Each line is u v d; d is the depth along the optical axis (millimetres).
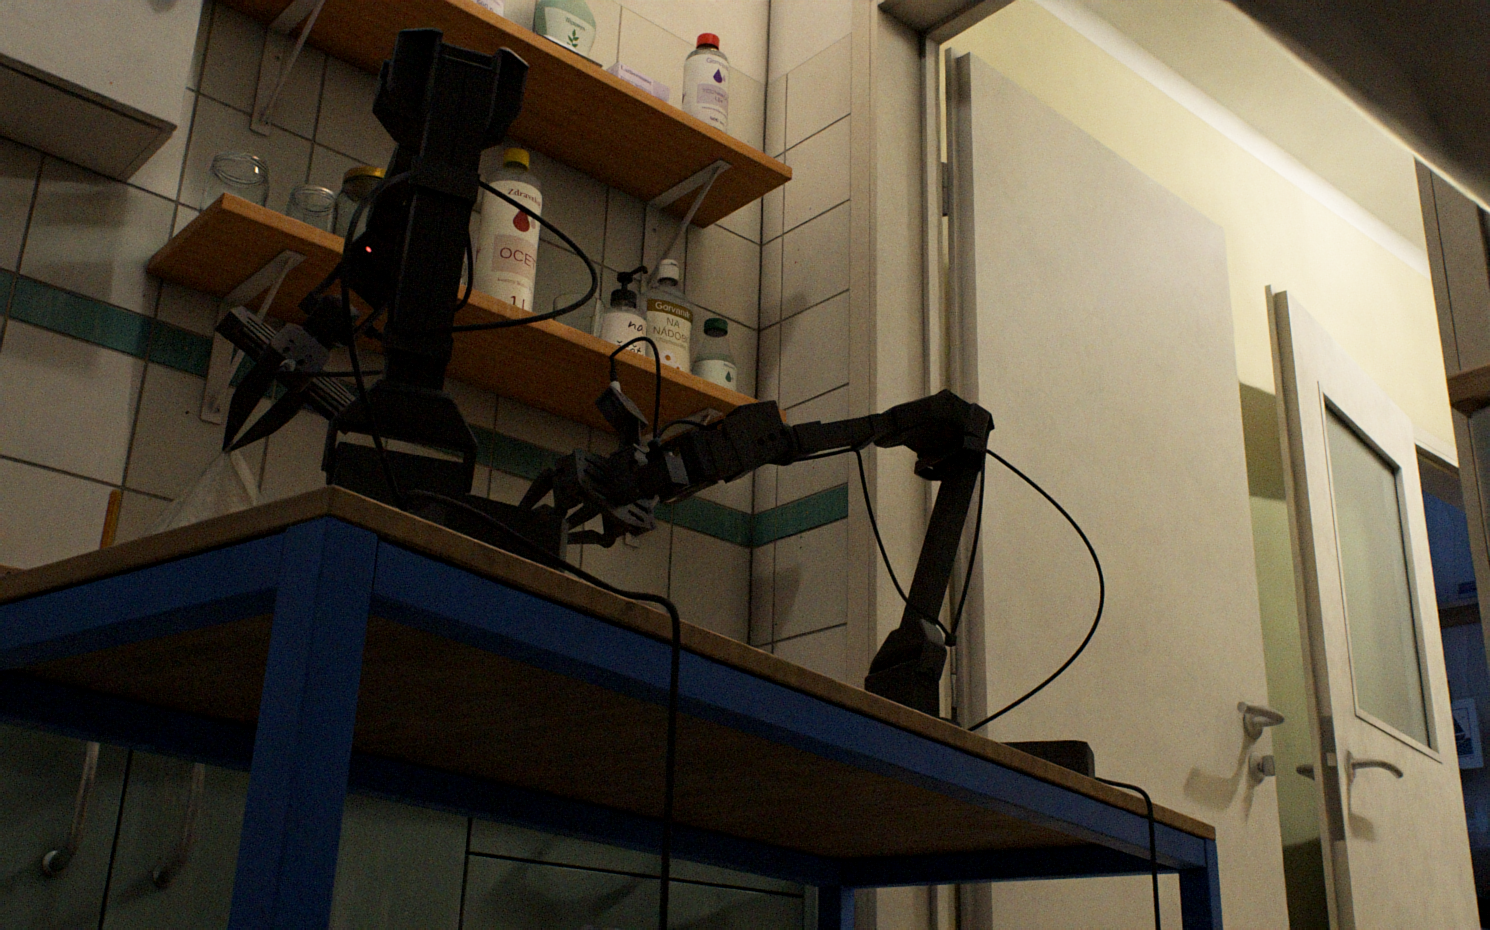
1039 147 2549
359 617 736
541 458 2060
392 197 1300
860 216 2273
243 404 1429
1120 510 2446
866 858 1808
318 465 1835
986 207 2392
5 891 1263
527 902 1585
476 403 2012
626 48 2370
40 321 1657
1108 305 2579
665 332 2117
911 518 2124
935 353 2235
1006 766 1261
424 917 1504
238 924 678
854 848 1733
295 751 693
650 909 1685
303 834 687
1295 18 303
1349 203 3983
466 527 899
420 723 1172
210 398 1761
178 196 1805
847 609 2072
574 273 2183
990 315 2326
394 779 1302
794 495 2236
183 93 1671
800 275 2364
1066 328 2468
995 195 2419
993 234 2387
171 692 1099
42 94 1605
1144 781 2305
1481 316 1509
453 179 1108
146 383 1719
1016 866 1694
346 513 742
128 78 1632
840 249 2307
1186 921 1566
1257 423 3404
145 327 1735
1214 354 2802
